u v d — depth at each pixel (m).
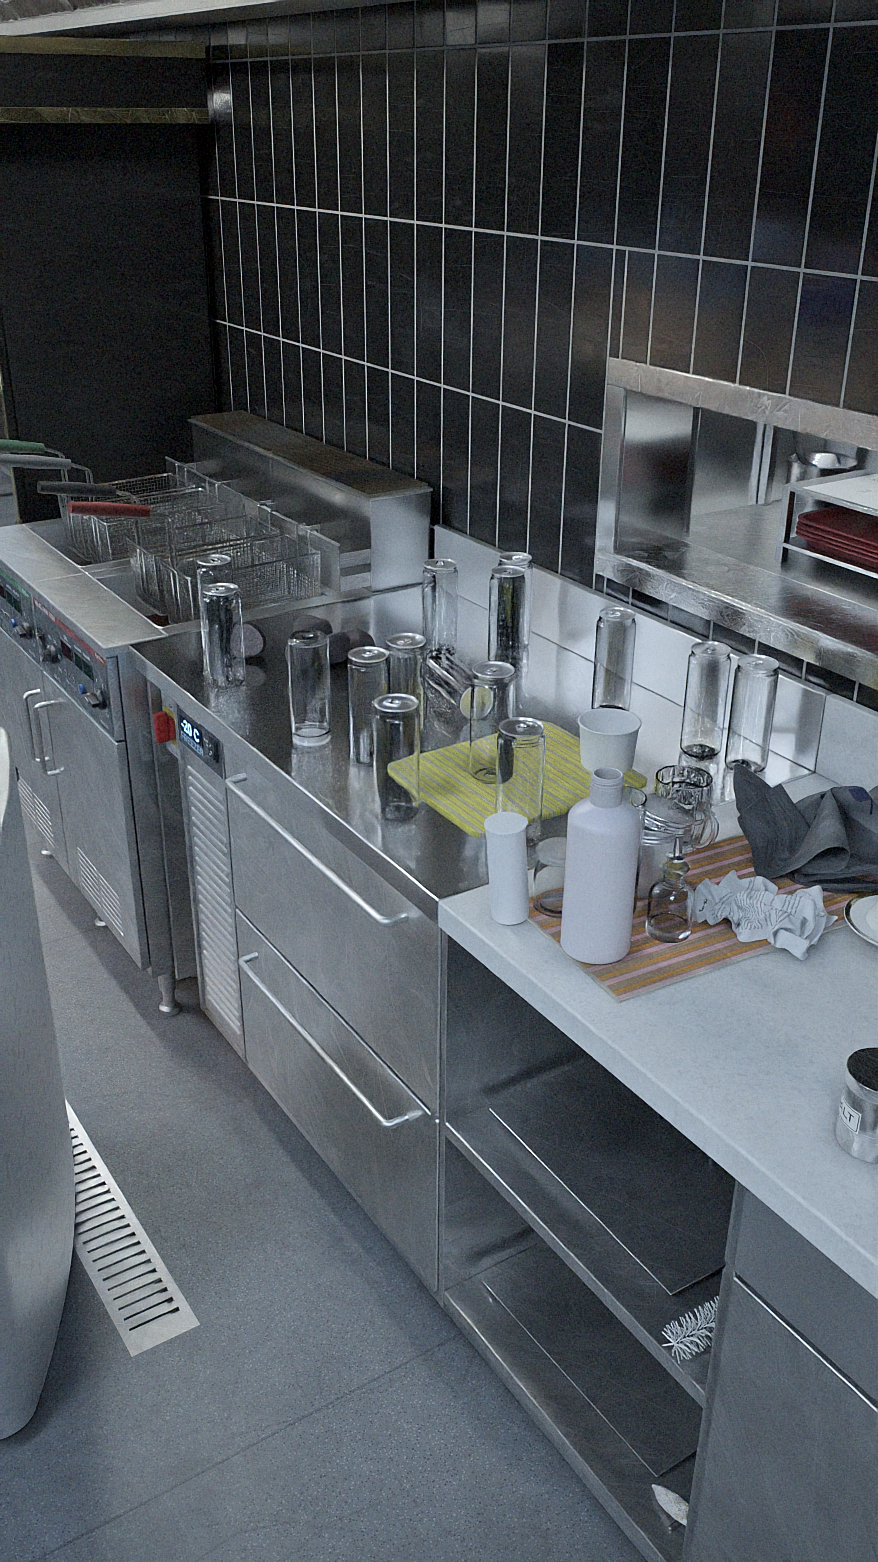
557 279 2.324
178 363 3.482
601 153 2.158
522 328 2.440
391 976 1.961
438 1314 2.236
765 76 1.849
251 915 2.401
